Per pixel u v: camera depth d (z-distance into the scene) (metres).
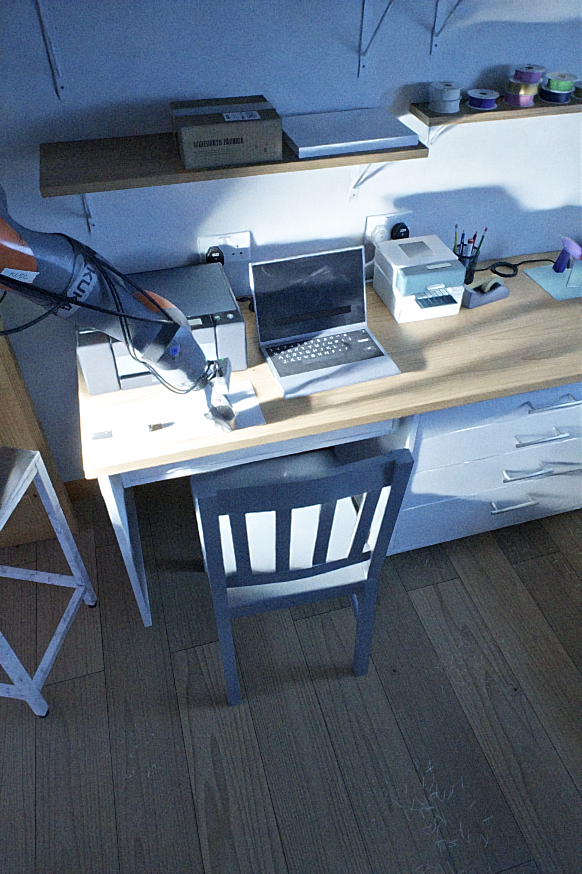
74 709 1.725
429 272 1.687
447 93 1.562
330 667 1.820
